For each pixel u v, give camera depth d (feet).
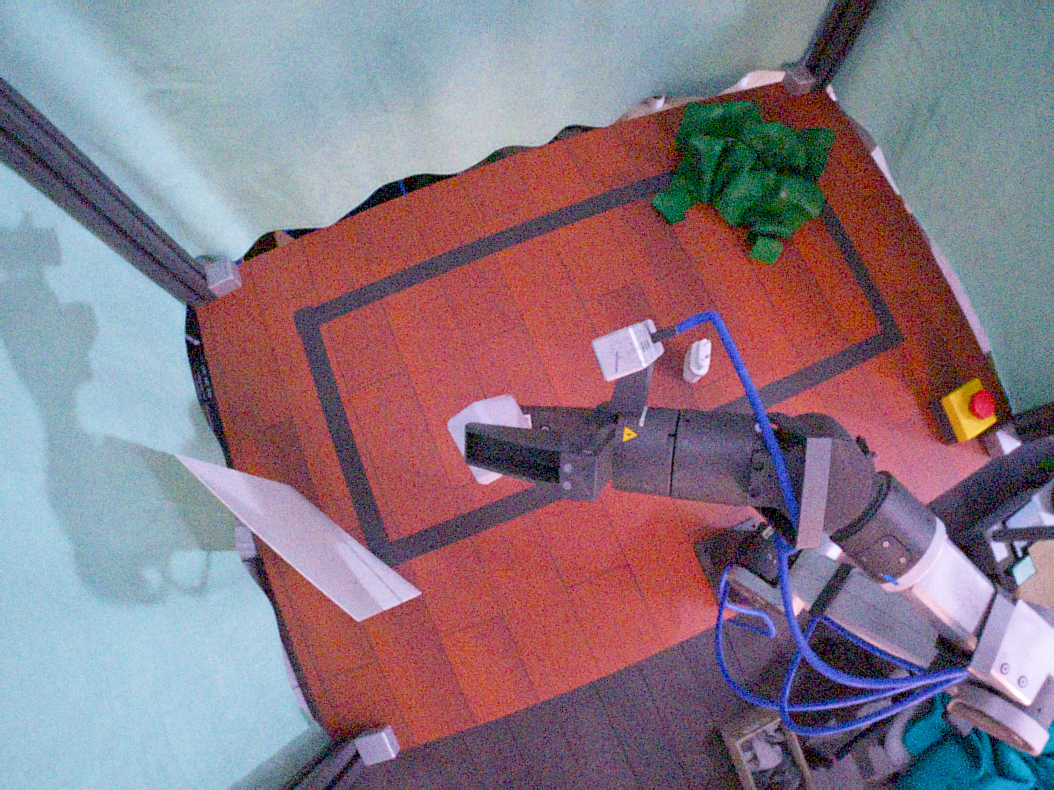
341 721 2.218
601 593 2.343
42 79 1.382
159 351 2.318
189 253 2.582
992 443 2.396
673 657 5.015
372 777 4.760
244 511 1.602
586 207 2.750
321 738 2.139
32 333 1.428
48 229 1.639
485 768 4.788
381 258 2.701
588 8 2.121
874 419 2.495
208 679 1.663
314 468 2.475
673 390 2.538
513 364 2.573
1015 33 1.783
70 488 1.383
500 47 2.183
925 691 1.052
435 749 4.834
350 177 2.565
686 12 2.333
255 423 2.523
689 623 2.306
